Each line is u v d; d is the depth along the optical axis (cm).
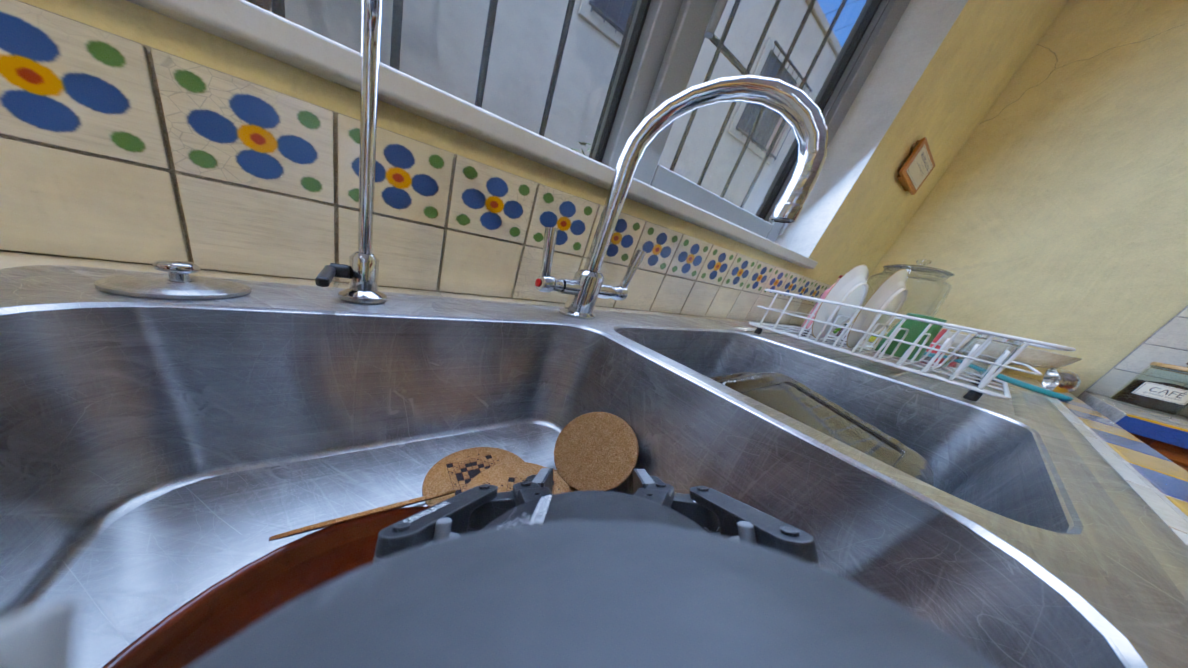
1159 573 13.2
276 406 24.9
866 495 16.9
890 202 103.4
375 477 27.1
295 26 23.6
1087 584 11.6
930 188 115.8
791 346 56.3
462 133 34.1
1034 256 99.0
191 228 26.8
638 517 5.8
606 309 55.7
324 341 24.7
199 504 21.8
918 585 14.8
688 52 52.3
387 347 27.5
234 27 22.3
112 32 21.2
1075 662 9.9
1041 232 98.1
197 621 13.4
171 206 25.7
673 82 53.6
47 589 16.0
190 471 23.5
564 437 33.9
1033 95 99.9
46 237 23.4
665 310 67.8
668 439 27.5
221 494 22.8
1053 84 97.0
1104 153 90.0
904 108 78.2
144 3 20.8
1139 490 22.6
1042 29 96.0
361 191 24.7
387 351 27.6
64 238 23.8
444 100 30.2
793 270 92.1
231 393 23.0
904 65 76.9
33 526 16.1
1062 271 94.9
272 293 25.4
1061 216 95.3
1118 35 88.7
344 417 28.1
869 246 113.8
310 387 25.6
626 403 32.0
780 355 56.5
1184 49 81.5
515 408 38.9
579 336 37.5
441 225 36.7
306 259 31.9
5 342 15.1
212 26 22.1
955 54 77.7
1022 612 11.8
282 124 26.5
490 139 34.3
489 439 35.4
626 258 54.2
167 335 19.9
